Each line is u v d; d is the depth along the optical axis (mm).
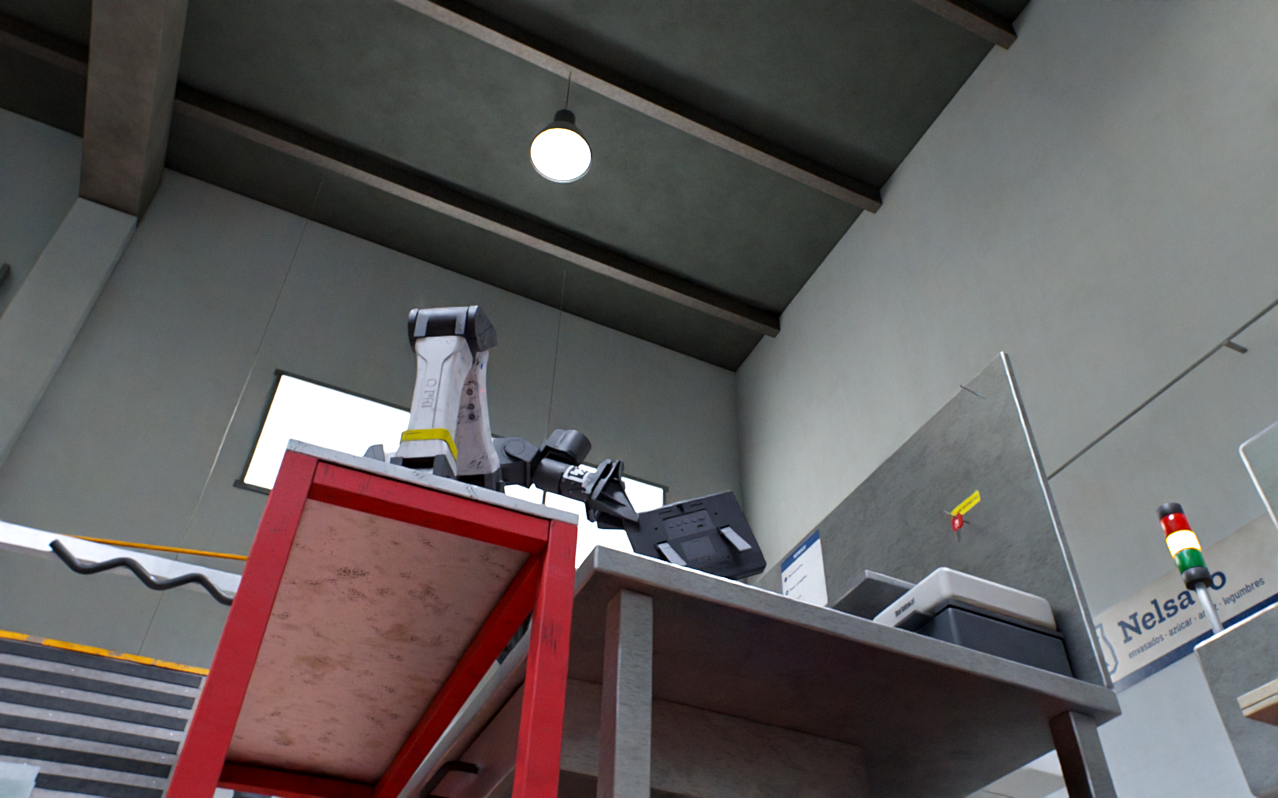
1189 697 5074
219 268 9160
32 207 8682
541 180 9635
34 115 9219
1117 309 6337
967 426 1767
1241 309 5504
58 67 8871
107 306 8416
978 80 8690
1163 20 6803
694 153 9401
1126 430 5964
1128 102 6856
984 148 8272
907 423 8032
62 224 8513
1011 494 1612
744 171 9543
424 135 9295
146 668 5117
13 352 7640
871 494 1975
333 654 1264
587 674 1254
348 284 9727
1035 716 1324
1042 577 1497
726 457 10629
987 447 1701
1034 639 1383
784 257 10303
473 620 1204
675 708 1301
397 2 8384
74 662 4984
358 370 9153
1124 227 6510
